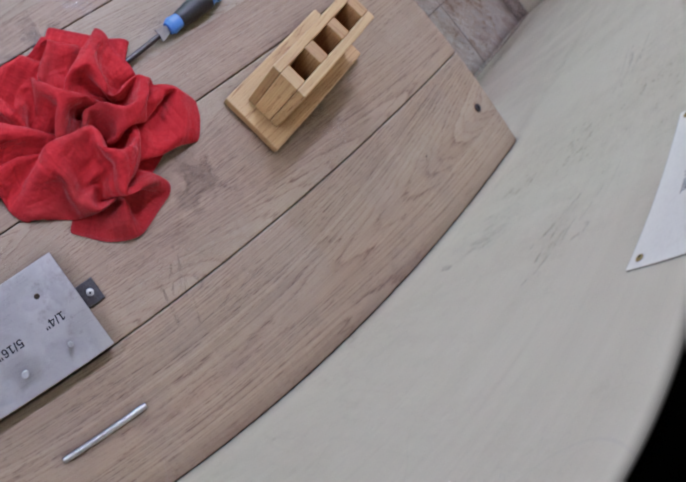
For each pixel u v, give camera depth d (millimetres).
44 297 608
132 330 627
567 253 334
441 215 667
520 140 691
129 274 646
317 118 707
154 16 747
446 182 681
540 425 211
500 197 586
